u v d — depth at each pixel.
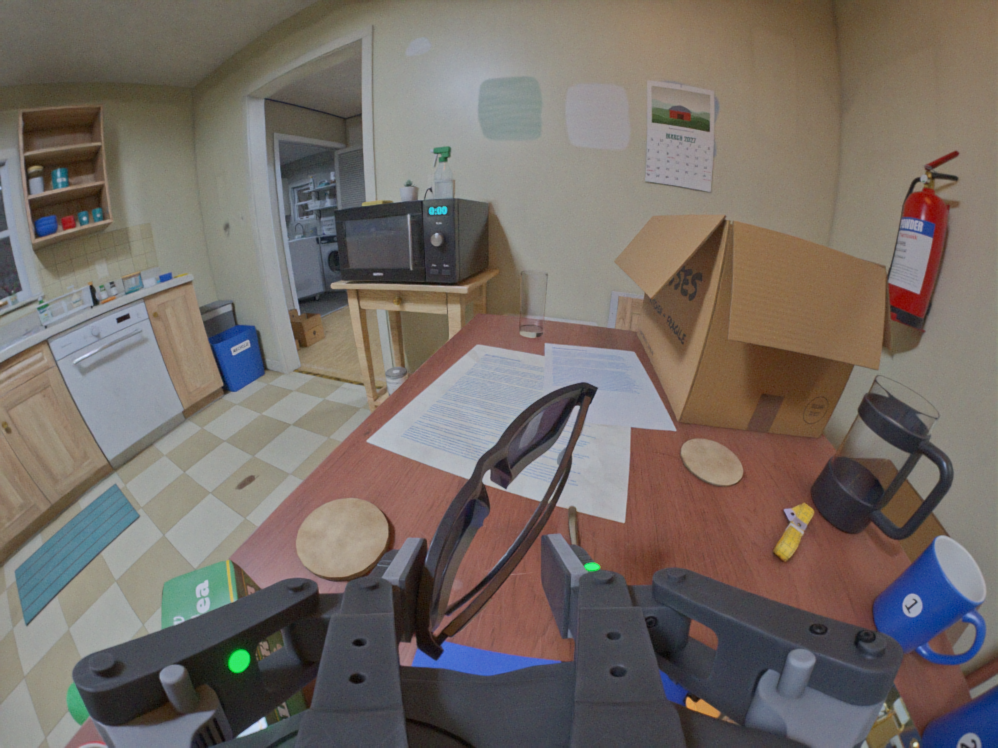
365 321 1.316
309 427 1.639
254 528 1.019
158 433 1.433
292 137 2.425
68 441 0.834
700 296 0.384
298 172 4.665
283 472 1.317
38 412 0.676
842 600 0.139
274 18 0.953
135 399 1.228
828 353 0.262
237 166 1.549
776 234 0.269
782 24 0.447
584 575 0.070
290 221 5.191
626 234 1.141
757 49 0.564
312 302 4.257
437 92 1.082
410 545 0.100
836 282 0.247
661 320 0.568
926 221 0.258
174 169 1.492
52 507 0.718
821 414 0.337
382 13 0.922
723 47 0.624
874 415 0.177
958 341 0.239
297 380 2.133
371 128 1.225
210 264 2.043
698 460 0.346
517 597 0.225
